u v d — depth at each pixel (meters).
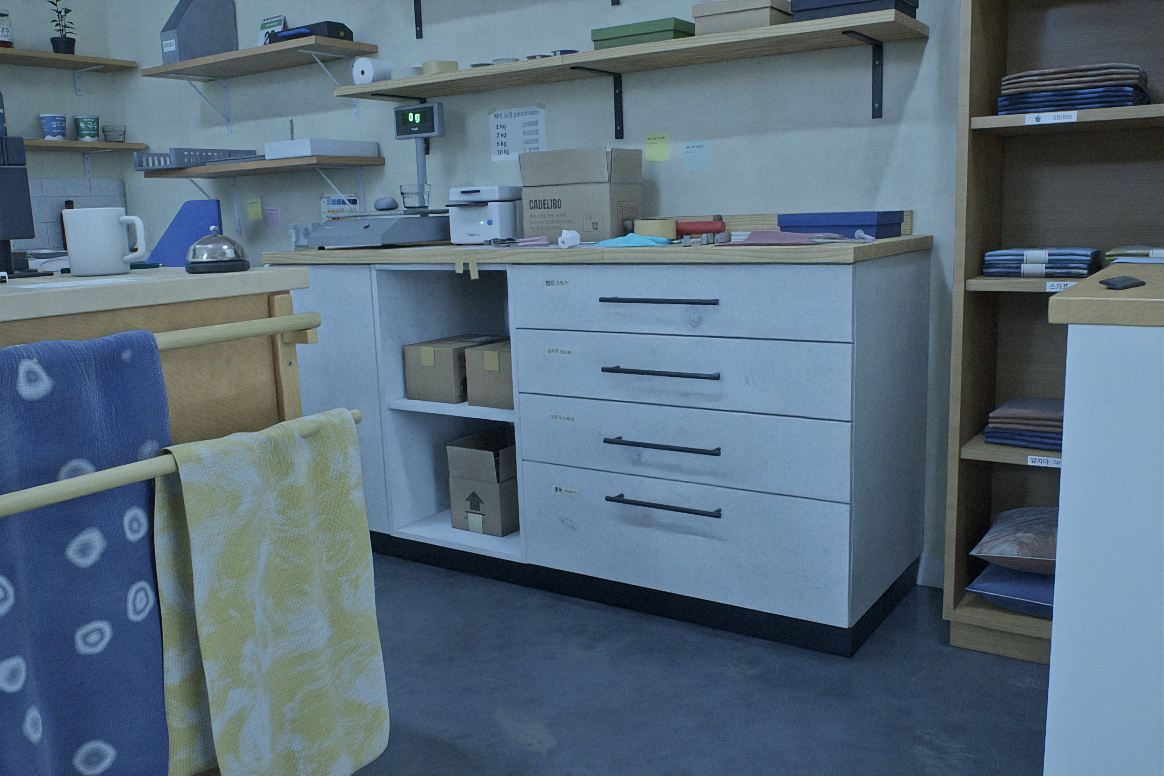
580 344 2.317
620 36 2.498
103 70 3.996
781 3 2.324
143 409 1.144
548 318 2.356
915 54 2.328
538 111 2.940
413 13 3.148
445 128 3.153
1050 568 2.037
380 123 3.303
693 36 2.507
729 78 2.596
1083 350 1.022
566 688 2.048
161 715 1.174
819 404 2.013
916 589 2.498
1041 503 2.317
